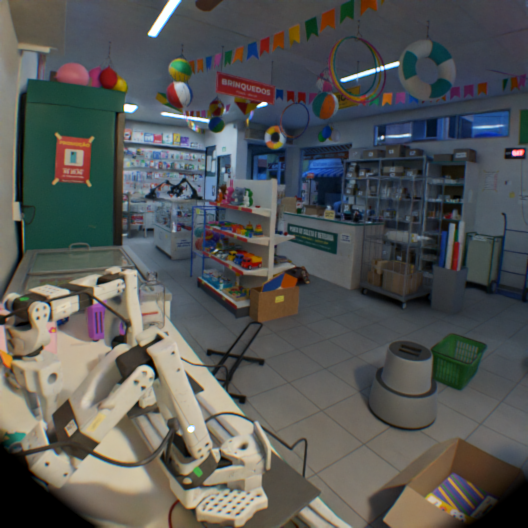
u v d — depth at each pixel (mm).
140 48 3587
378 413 1779
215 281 3767
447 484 1236
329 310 3486
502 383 2105
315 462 1451
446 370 2106
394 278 3686
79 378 641
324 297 3898
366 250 4369
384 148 6245
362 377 2223
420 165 5611
